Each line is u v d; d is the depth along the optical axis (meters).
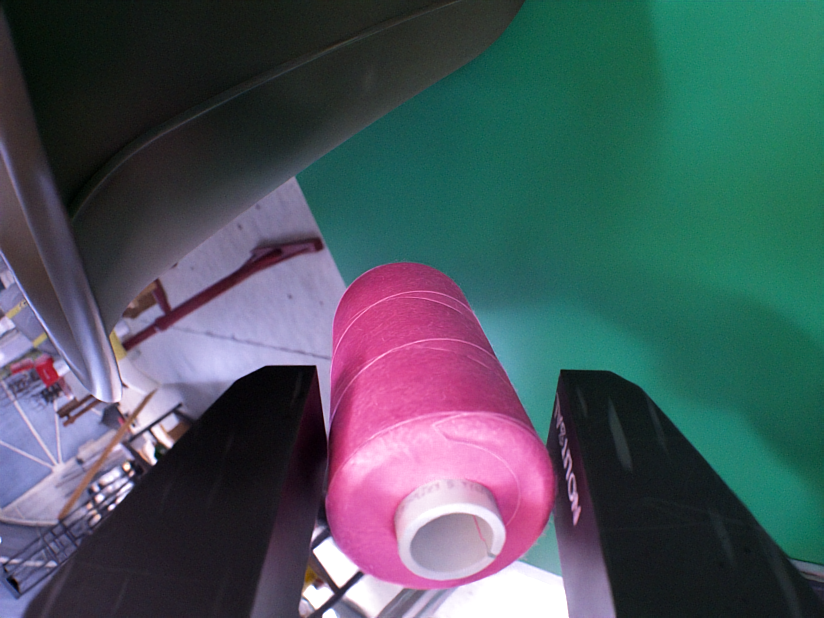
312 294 2.233
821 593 0.264
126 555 0.072
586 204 0.290
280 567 0.081
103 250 0.115
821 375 0.238
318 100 0.161
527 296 0.356
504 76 0.281
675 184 0.249
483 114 0.304
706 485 0.083
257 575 0.071
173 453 0.090
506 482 0.096
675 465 0.087
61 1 0.074
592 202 0.287
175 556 0.073
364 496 0.094
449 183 0.350
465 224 0.360
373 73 0.178
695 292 0.270
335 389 0.122
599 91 0.250
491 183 0.327
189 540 0.075
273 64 0.132
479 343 0.126
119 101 0.098
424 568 0.094
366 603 4.727
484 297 0.384
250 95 0.132
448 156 0.339
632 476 0.086
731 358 0.273
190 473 0.086
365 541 0.098
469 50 0.242
